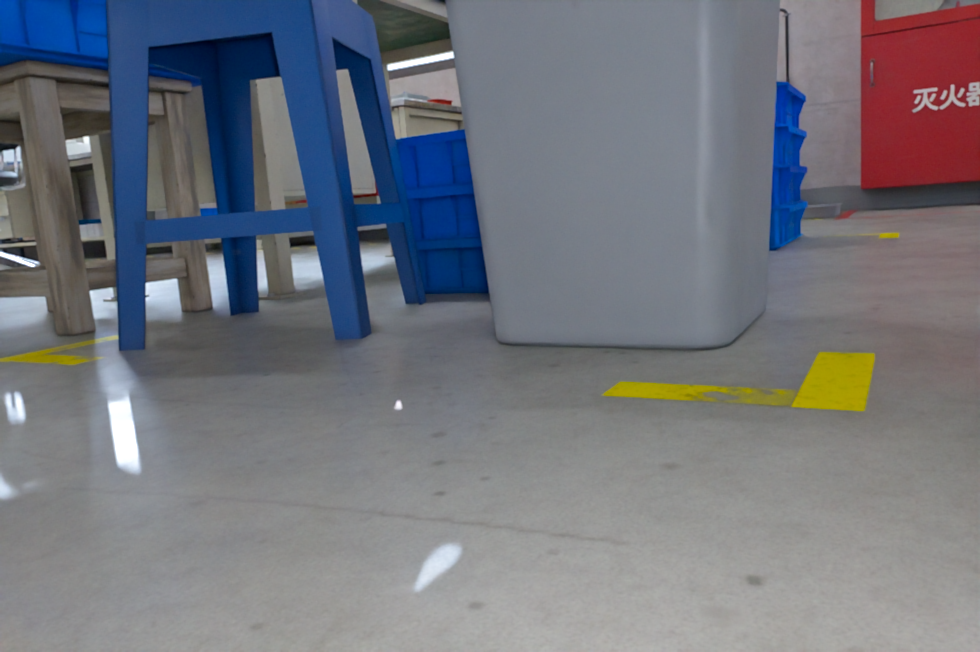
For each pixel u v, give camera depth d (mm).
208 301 1423
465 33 754
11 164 5795
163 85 1319
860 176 3605
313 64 922
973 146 3157
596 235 736
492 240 794
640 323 735
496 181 775
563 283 765
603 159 716
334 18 993
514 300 797
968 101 3138
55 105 1165
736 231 710
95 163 1746
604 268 740
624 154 705
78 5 1132
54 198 1165
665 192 694
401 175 1220
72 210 1190
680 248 700
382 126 1210
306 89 926
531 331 795
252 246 1293
